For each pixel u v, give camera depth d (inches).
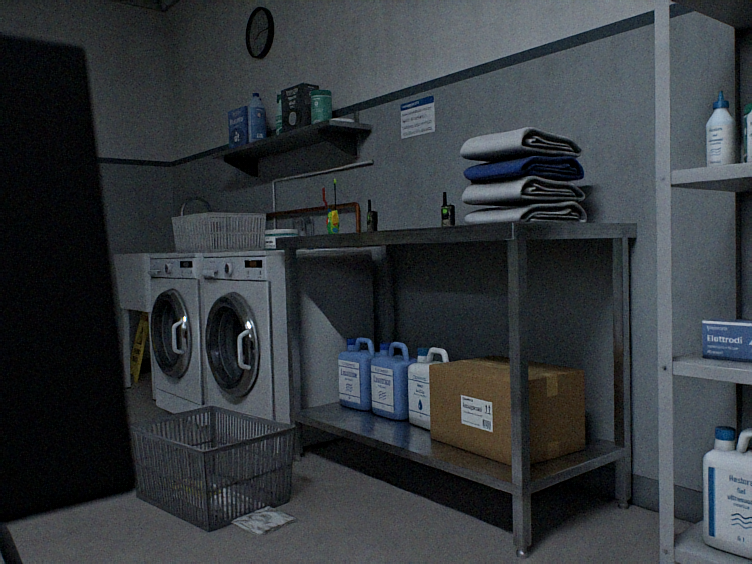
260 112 137.94
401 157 115.76
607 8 84.03
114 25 184.16
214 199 173.55
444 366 86.39
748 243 71.90
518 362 69.41
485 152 76.91
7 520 10.00
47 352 10.79
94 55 180.98
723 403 75.20
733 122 60.28
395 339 119.35
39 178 11.28
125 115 186.40
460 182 105.15
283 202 146.92
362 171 124.48
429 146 110.21
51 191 11.35
